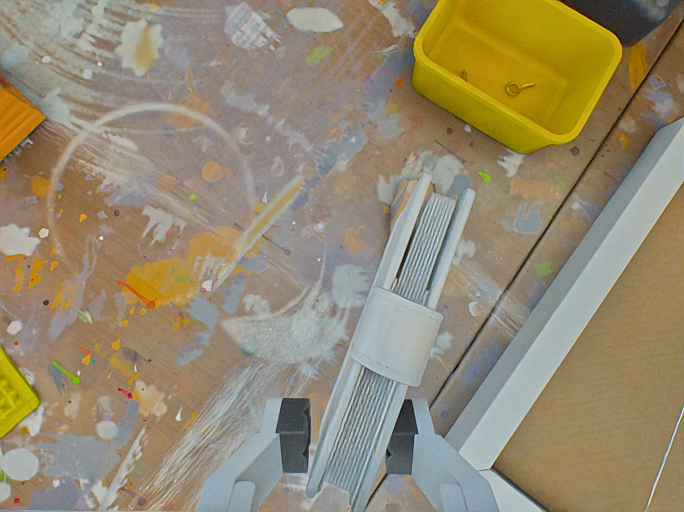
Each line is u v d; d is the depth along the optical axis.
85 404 0.276
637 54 0.316
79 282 0.284
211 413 0.278
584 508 0.269
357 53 0.308
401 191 0.274
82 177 0.292
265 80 0.304
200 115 0.299
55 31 0.303
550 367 0.261
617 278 0.268
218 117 0.300
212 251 0.289
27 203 0.289
